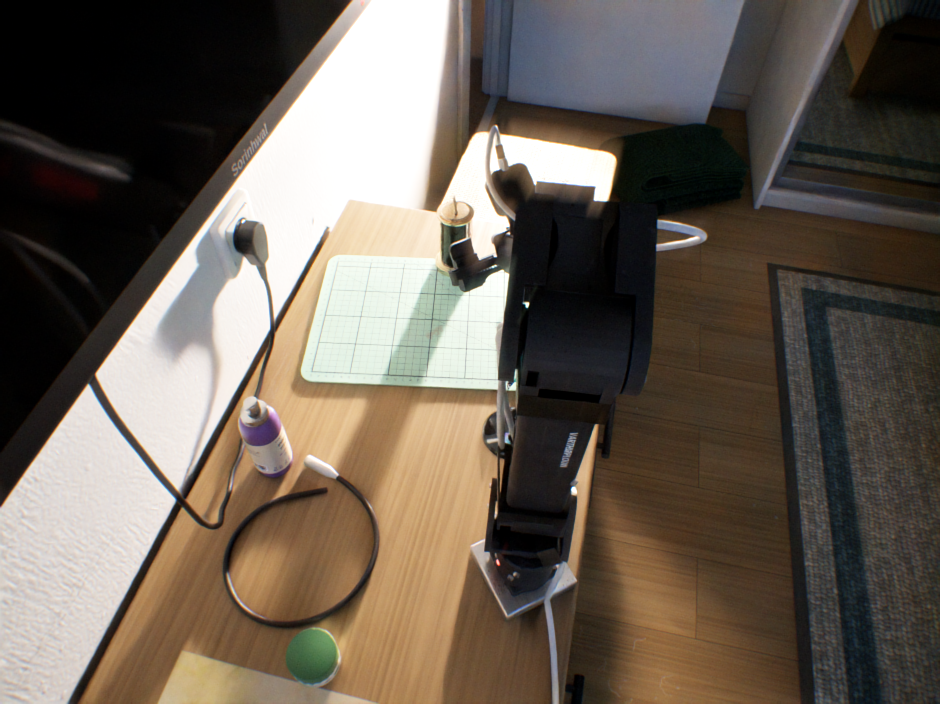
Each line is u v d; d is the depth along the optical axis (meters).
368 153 1.199
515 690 0.629
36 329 0.303
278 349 0.889
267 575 0.695
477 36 3.165
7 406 0.294
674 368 1.901
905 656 1.402
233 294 0.806
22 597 0.540
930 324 2.021
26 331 0.297
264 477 0.768
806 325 2.008
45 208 0.294
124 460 0.649
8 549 0.516
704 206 2.371
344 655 0.646
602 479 1.673
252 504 0.746
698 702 1.348
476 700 0.623
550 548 0.618
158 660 0.639
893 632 1.435
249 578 0.693
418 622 0.668
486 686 0.631
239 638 0.654
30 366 0.303
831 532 1.583
